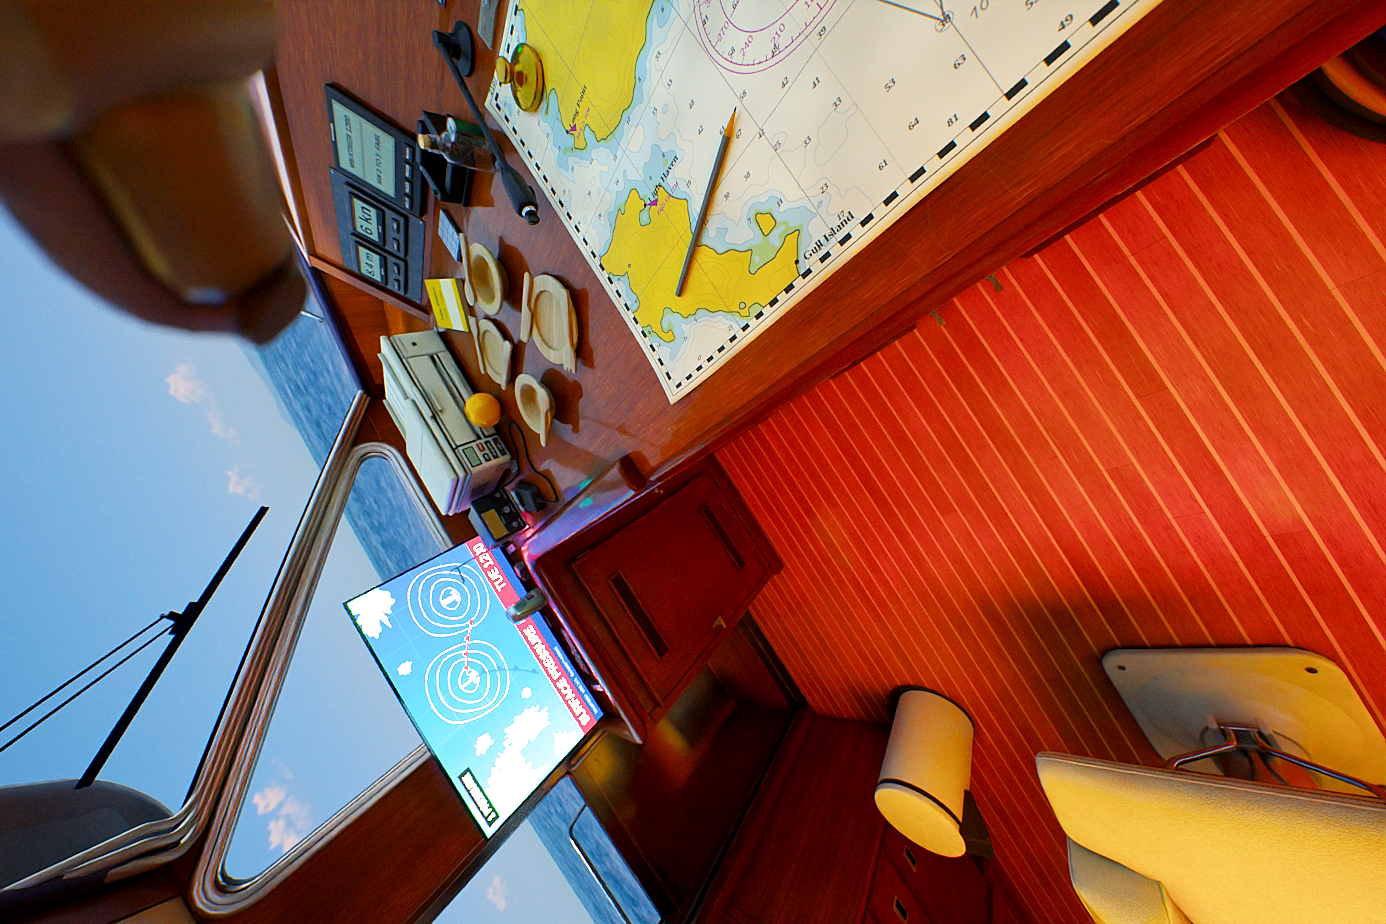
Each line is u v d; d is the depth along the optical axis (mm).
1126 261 703
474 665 1001
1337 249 551
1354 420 597
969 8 191
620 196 391
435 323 879
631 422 527
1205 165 603
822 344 316
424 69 501
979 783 1387
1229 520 736
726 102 289
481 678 998
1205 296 655
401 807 931
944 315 931
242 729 821
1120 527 857
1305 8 135
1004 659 1153
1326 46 143
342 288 1003
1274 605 735
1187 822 523
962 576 1146
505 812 907
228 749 791
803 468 1378
